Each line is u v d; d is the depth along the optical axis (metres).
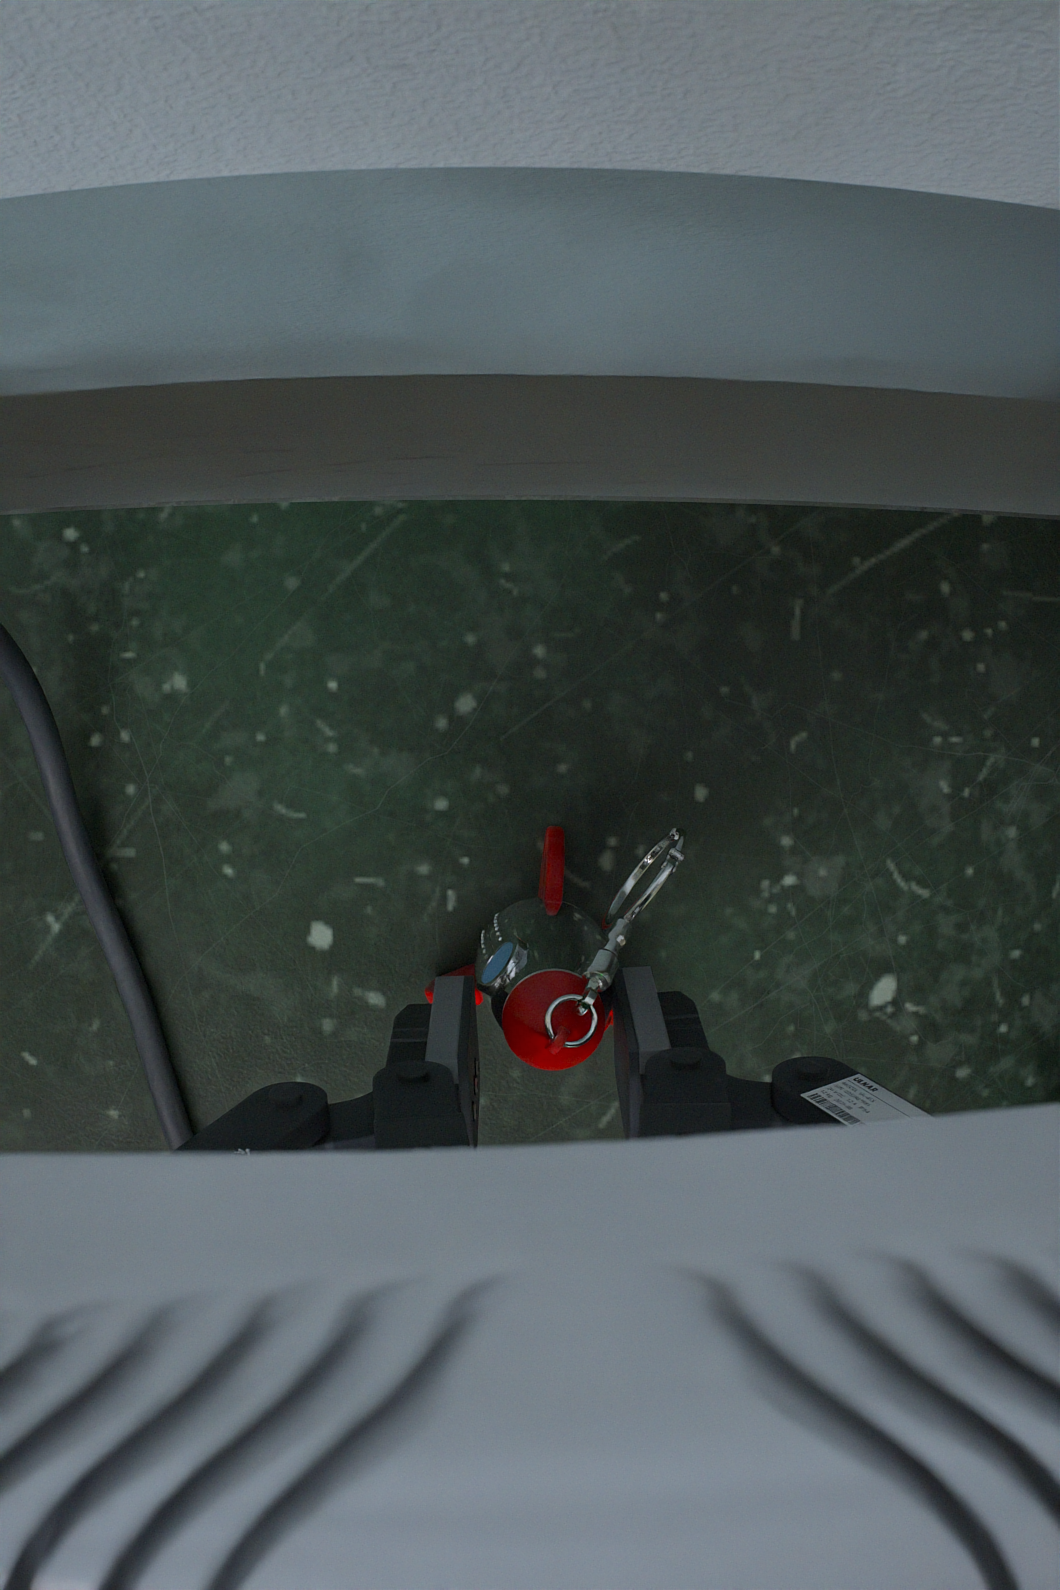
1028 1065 0.291
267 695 0.282
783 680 0.283
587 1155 0.052
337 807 0.285
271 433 0.408
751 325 0.277
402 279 0.246
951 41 0.077
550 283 0.250
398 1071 0.192
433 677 0.282
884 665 0.283
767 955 0.288
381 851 0.285
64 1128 0.290
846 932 0.288
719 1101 0.180
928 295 0.244
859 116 0.092
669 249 0.226
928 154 0.098
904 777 0.285
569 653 0.282
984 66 0.080
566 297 0.260
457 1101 0.185
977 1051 0.290
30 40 0.076
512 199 0.201
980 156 0.097
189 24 0.077
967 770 0.285
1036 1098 0.292
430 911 0.287
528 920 0.245
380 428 0.404
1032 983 0.289
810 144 0.099
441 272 0.242
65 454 0.427
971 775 0.285
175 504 0.279
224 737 0.283
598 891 0.287
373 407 0.372
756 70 0.085
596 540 0.280
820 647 0.283
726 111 0.093
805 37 0.079
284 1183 0.051
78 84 0.084
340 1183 0.051
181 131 0.095
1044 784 0.286
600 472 0.495
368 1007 0.288
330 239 0.220
